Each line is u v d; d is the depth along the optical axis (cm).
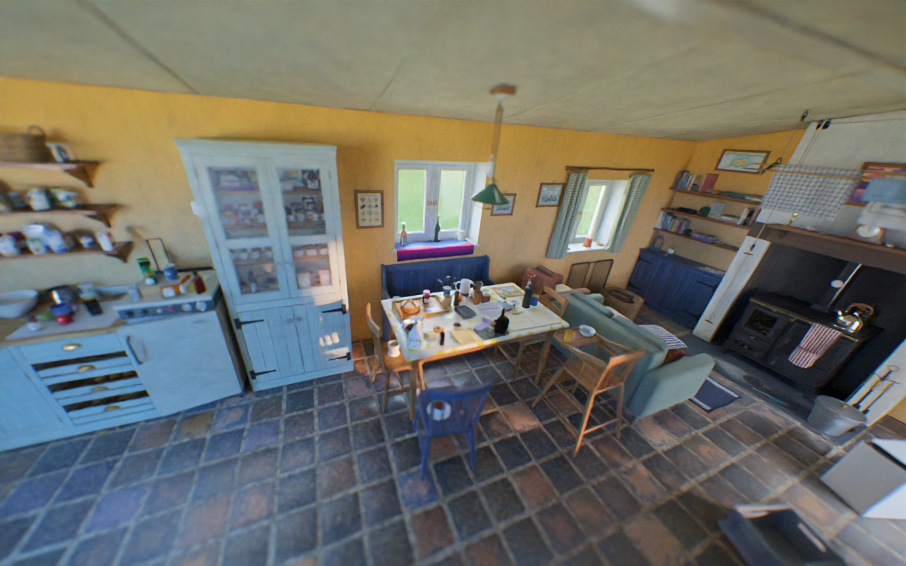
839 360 272.8
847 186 218.5
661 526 187.6
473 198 211.9
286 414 244.8
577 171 346.0
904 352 247.2
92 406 222.5
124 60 146.0
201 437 222.6
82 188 199.7
